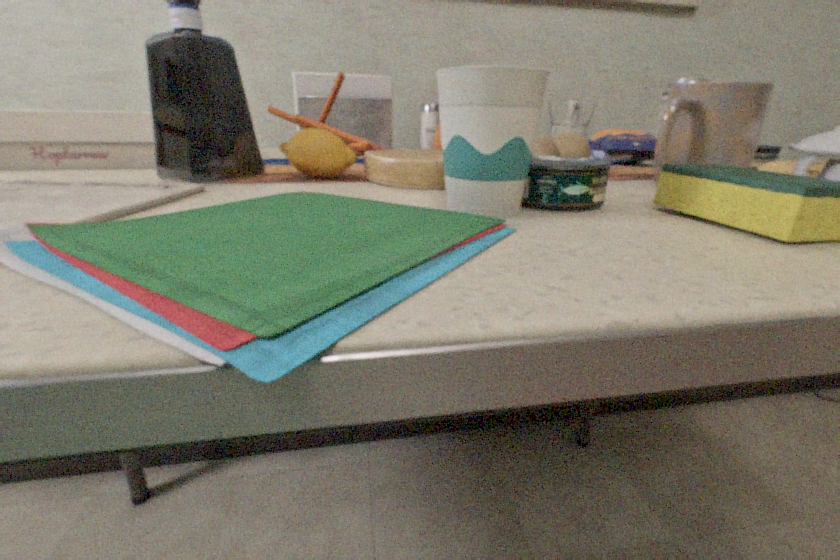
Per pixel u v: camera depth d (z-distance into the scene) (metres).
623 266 0.193
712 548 0.834
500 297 0.157
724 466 1.033
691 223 0.277
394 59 0.806
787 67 0.956
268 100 0.790
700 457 1.060
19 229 0.203
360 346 0.127
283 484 0.959
